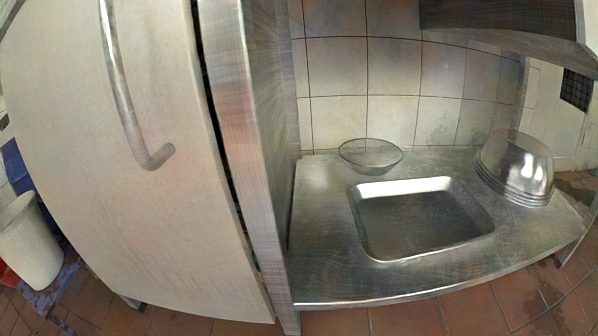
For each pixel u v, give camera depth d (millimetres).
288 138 721
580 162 719
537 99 604
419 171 646
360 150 756
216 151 185
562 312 239
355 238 454
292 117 703
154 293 340
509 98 641
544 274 382
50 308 281
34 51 108
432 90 680
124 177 195
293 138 742
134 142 127
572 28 77
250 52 157
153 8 113
